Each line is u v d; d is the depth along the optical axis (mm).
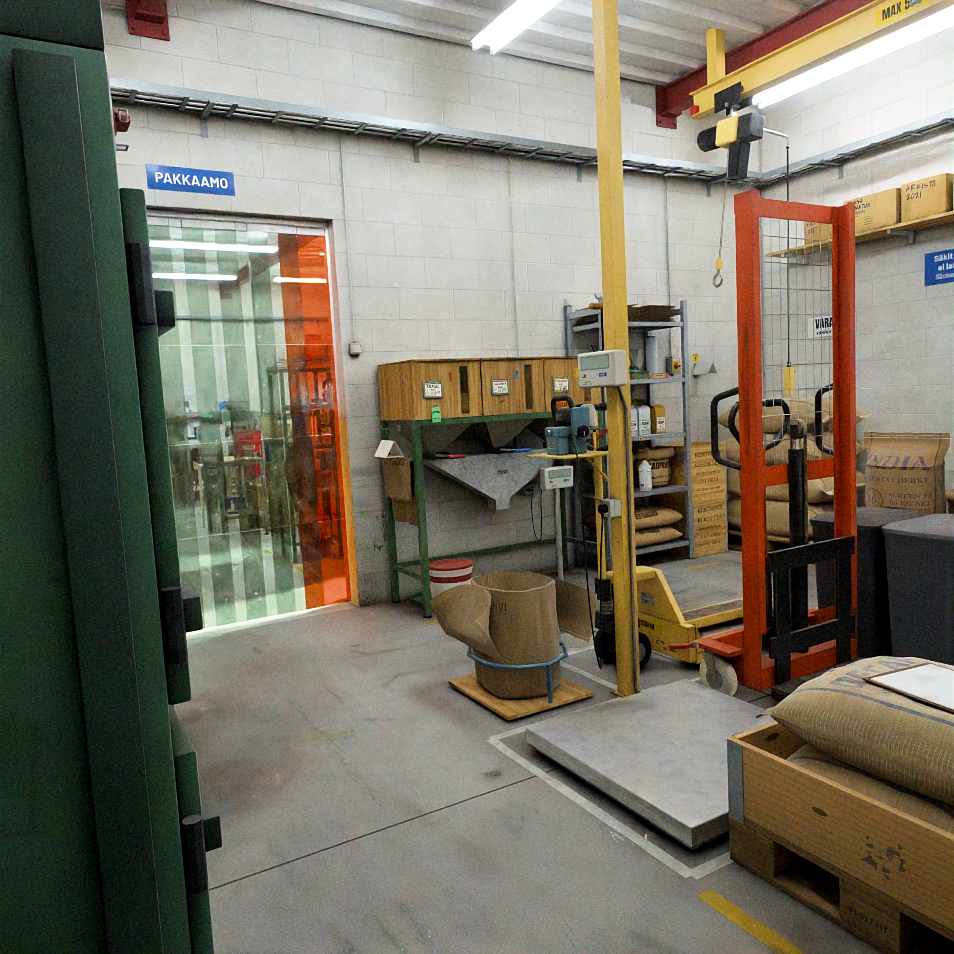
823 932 1803
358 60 4738
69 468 741
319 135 4643
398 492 4689
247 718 3238
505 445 5428
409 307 5000
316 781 2659
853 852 1764
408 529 5086
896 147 5543
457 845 2231
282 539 6702
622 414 3128
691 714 2806
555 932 1849
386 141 4858
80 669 756
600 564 3178
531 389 4877
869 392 5891
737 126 4952
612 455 3169
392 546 4959
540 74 5399
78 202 732
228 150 4387
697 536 5868
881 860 1706
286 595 5353
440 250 5089
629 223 5873
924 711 1735
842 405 3287
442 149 5055
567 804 2422
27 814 762
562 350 5627
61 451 737
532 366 4870
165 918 833
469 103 5135
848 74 5800
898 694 1843
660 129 5973
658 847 2168
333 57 4659
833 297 3243
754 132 4891
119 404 782
